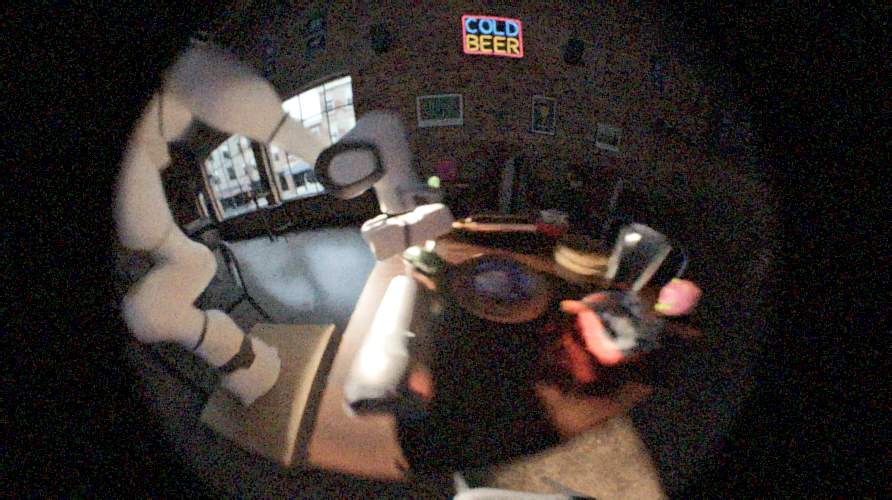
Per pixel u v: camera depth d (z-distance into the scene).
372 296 0.320
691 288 0.152
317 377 0.323
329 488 0.280
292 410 0.227
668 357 0.132
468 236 0.554
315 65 1.697
